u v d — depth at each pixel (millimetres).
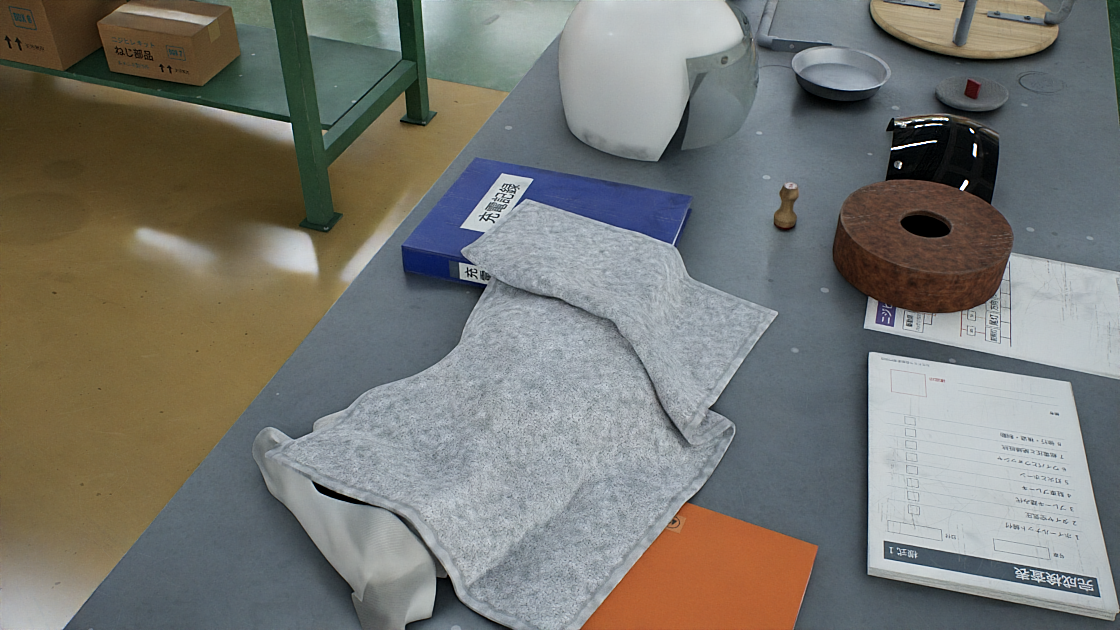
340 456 996
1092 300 1273
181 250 2560
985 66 1753
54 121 3030
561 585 927
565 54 1491
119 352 2273
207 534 988
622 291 1206
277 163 2871
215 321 2357
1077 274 1314
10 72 3258
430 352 1188
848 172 1493
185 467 2023
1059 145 1558
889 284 1245
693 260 1328
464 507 960
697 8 1420
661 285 1231
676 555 959
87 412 2133
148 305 2397
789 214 1374
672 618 908
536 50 3418
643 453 1049
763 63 1752
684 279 1286
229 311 2384
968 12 1699
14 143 2934
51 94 3153
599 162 1505
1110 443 1093
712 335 1211
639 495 1006
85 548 1873
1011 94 1679
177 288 2446
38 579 1822
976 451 1063
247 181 2800
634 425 1048
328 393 1135
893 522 992
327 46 2995
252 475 1045
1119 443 1093
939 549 968
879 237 1268
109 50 2815
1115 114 1633
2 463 2025
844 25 1870
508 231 1302
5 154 2889
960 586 946
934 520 994
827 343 1209
